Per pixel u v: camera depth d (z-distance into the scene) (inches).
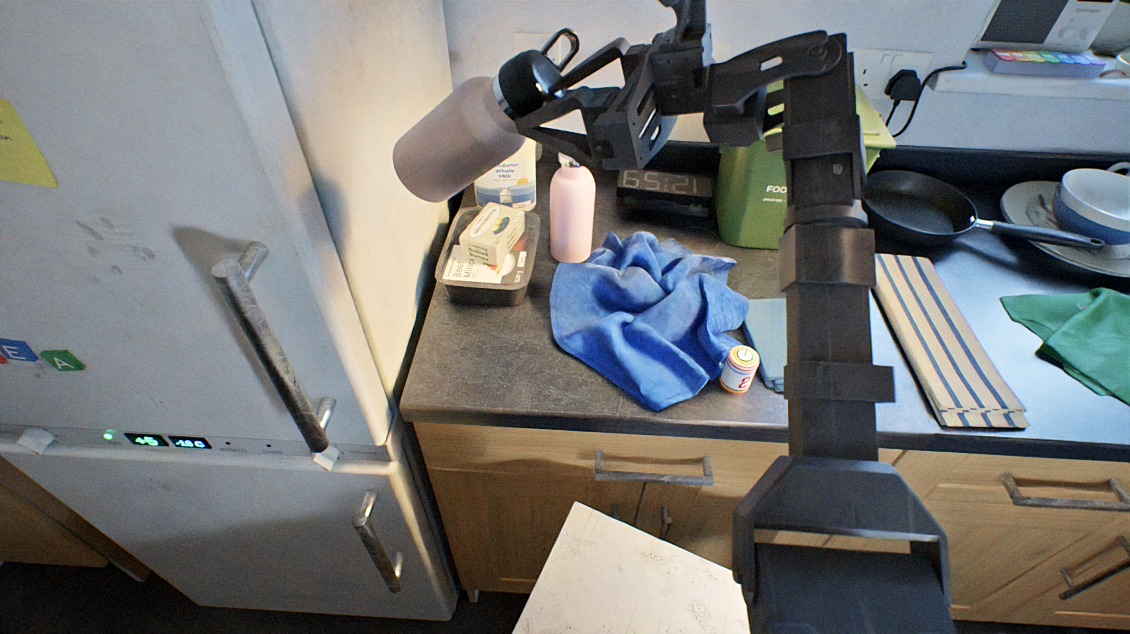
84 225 20.26
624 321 32.75
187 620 54.35
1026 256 39.65
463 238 33.70
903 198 43.81
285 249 20.65
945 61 39.63
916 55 39.12
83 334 24.71
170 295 22.68
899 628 10.57
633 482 35.79
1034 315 35.23
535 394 30.35
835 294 12.71
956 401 30.12
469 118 17.77
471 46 40.46
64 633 53.29
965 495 34.95
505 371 31.36
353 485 33.61
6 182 19.11
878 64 39.62
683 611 26.78
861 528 11.36
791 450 12.52
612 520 29.75
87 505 37.49
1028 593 45.68
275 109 17.98
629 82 15.74
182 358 25.60
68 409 29.13
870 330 12.51
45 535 46.91
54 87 16.60
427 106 35.07
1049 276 38.23
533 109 17.19
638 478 32.03
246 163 18.13
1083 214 37.97
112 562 53.21
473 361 31.79
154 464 32.94
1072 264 39.18
